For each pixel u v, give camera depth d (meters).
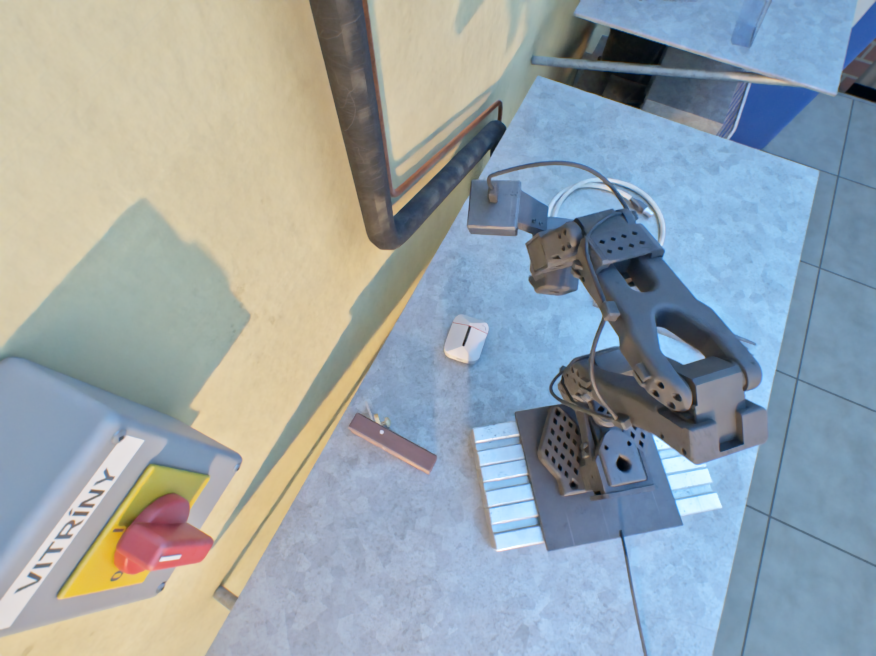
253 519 0.595
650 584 0.476
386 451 0.527
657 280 0.313
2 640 0.289
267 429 0.520
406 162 0.568
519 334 0.582
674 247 0.631
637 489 0.401
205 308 0.335
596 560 0.484
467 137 0.762
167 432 0.243
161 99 0.236
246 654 0.452
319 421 0.673
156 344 0.305
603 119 0.720
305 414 0.610
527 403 0.548
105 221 0.236
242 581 0.656
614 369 0.381
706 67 1.010
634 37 1.374
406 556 0.486
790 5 0.824
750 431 0.269
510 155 0.692
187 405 0.364
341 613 0.466
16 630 0.201
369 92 0.326
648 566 0.482
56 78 0.190
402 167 0.563
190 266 0.304
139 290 0.274
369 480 0.515
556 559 0.485
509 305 0.597
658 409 0.291
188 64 0.242
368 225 0.465
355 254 0.542
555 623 0.463
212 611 0.598
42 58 0.182
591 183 0.665
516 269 0.618
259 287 0.388
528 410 0.498
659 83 0.991
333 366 0.631
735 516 0.501
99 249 0.239
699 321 0.291
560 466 0.464
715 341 0.284
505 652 0.453
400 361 0.568
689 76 0.832
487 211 0.391
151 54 0.222
